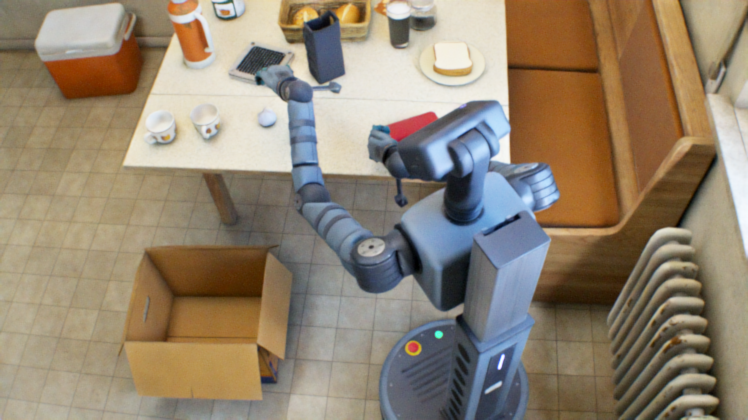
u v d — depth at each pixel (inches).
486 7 84.09
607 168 83.89
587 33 97.70
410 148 44.72
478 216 51.13
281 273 86.61
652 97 75.92
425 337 82.47
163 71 79.64
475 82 76.83
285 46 81.15
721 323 62.65
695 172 67.59
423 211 51.53
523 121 88.47
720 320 62.94
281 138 73.11
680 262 64.64
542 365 88.98
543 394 86.79
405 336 82.76
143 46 125.64
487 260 45.36
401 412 77.42
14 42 126.14
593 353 89.62
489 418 75.49
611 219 79.72
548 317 92.77
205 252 85.45
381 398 78.60
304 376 89.20
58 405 87.44
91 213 104.77
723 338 61.90
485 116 45.17
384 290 51.52
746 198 56.18
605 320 92.19
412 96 75.89
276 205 104.44
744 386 56.43
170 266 88.65
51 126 115.55
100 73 114.09
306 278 97.29
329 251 99.65
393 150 61.65
